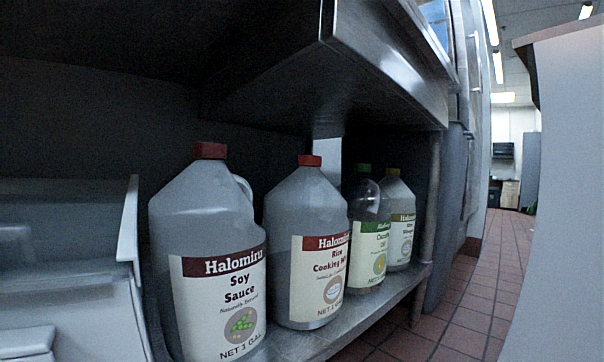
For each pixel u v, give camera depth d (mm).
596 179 220
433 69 468
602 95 202
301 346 290
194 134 762
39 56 343
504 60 2814
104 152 548
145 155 645
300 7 256
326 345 296
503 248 1557
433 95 467
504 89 3800
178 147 725
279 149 1049
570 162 257
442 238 718
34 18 220
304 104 480
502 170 4841
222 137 844
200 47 467
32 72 354
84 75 469
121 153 587
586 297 214
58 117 433
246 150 926
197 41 439
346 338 331
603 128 207
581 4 1266
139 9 297
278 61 289
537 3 1534
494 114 4932
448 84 593
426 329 664
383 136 879
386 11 298
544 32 267
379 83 337
